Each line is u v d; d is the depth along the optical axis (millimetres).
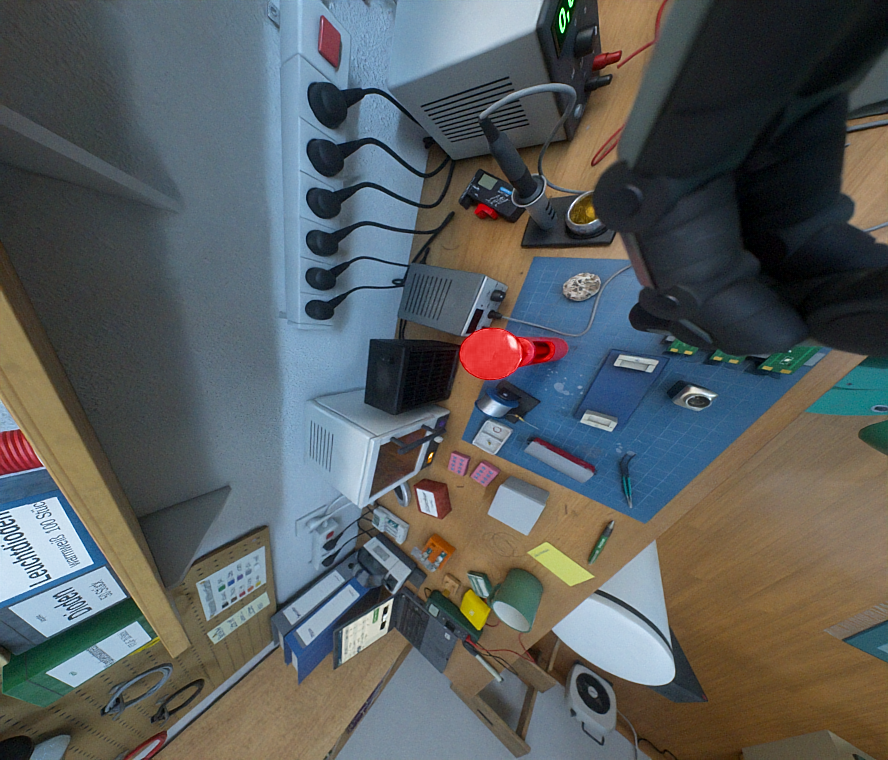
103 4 194
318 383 512
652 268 61
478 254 442
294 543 716
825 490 771
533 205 298
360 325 521
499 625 656
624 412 369
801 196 52
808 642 880
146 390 321
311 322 397
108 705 447
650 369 315
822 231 56
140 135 232
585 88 293
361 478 434
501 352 213
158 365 318
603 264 346
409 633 910
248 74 261
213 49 239
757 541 888
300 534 700
